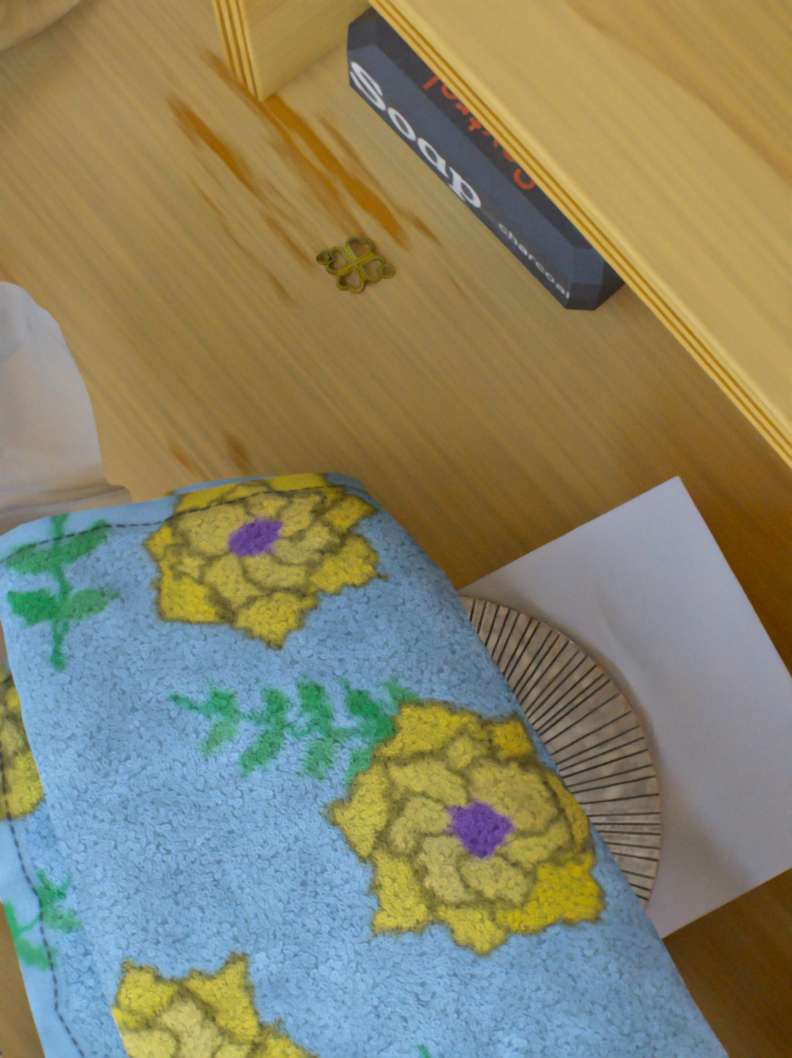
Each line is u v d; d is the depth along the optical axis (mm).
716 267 323
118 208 504
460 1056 395
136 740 416
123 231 503
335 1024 401
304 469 491
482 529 488
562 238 468
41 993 425
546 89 329
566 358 496
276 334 498
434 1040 396
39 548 444
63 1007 424
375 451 492
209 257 502
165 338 498
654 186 325
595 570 448
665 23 331
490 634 443
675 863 436
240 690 418
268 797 411
